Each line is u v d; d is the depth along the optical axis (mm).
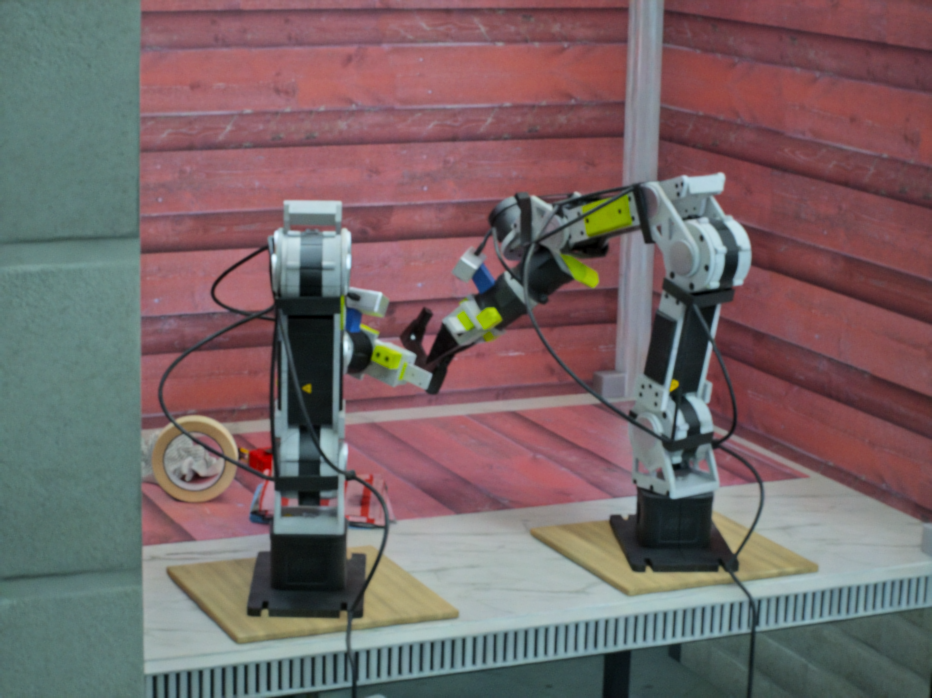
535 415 3416
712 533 2776
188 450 3039
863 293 3002
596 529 2817
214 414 3321
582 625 2523
